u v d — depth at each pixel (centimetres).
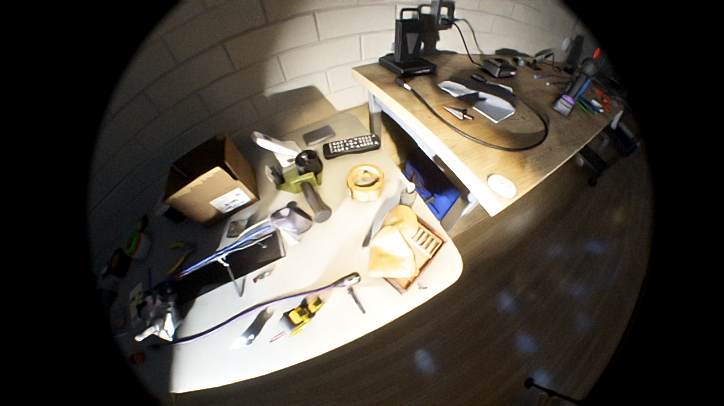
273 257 42.2
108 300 32.1
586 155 135.7
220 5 24.2
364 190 44.7
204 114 45.8
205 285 38.6
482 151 34.6
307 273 40.4
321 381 80.8
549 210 123.6
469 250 113.3
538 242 111.6
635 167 151.1
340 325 34.9
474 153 34.4
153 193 52.5
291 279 39.8
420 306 99.3
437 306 98.6
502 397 67.8
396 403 73.8
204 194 37.8
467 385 75.0
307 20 39.0
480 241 115.7
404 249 30.2
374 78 52.3
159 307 28.1
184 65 30.9
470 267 108.0
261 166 57.7
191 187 33.8
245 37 35.0
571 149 35.8
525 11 51.4
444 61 61.2
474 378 76.5
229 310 36.0
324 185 52.1
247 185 45.9
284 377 81.2
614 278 87.2
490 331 88.4
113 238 48.7
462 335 89.3
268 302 37.2
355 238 44.0
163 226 48.4
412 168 93.1
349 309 36.4
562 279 96.4
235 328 34.0
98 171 29.2
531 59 79.4
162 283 32.0
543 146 35.8
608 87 83.9
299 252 42.8
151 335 30.2
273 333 33.9
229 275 40.0
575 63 101.6
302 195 50.8
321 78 57.7
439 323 93.9
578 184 135.6
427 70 51.9
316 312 36.2
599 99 61.7
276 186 52.7
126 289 36.1
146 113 32.4
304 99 61.6
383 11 44.2
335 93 65.4
